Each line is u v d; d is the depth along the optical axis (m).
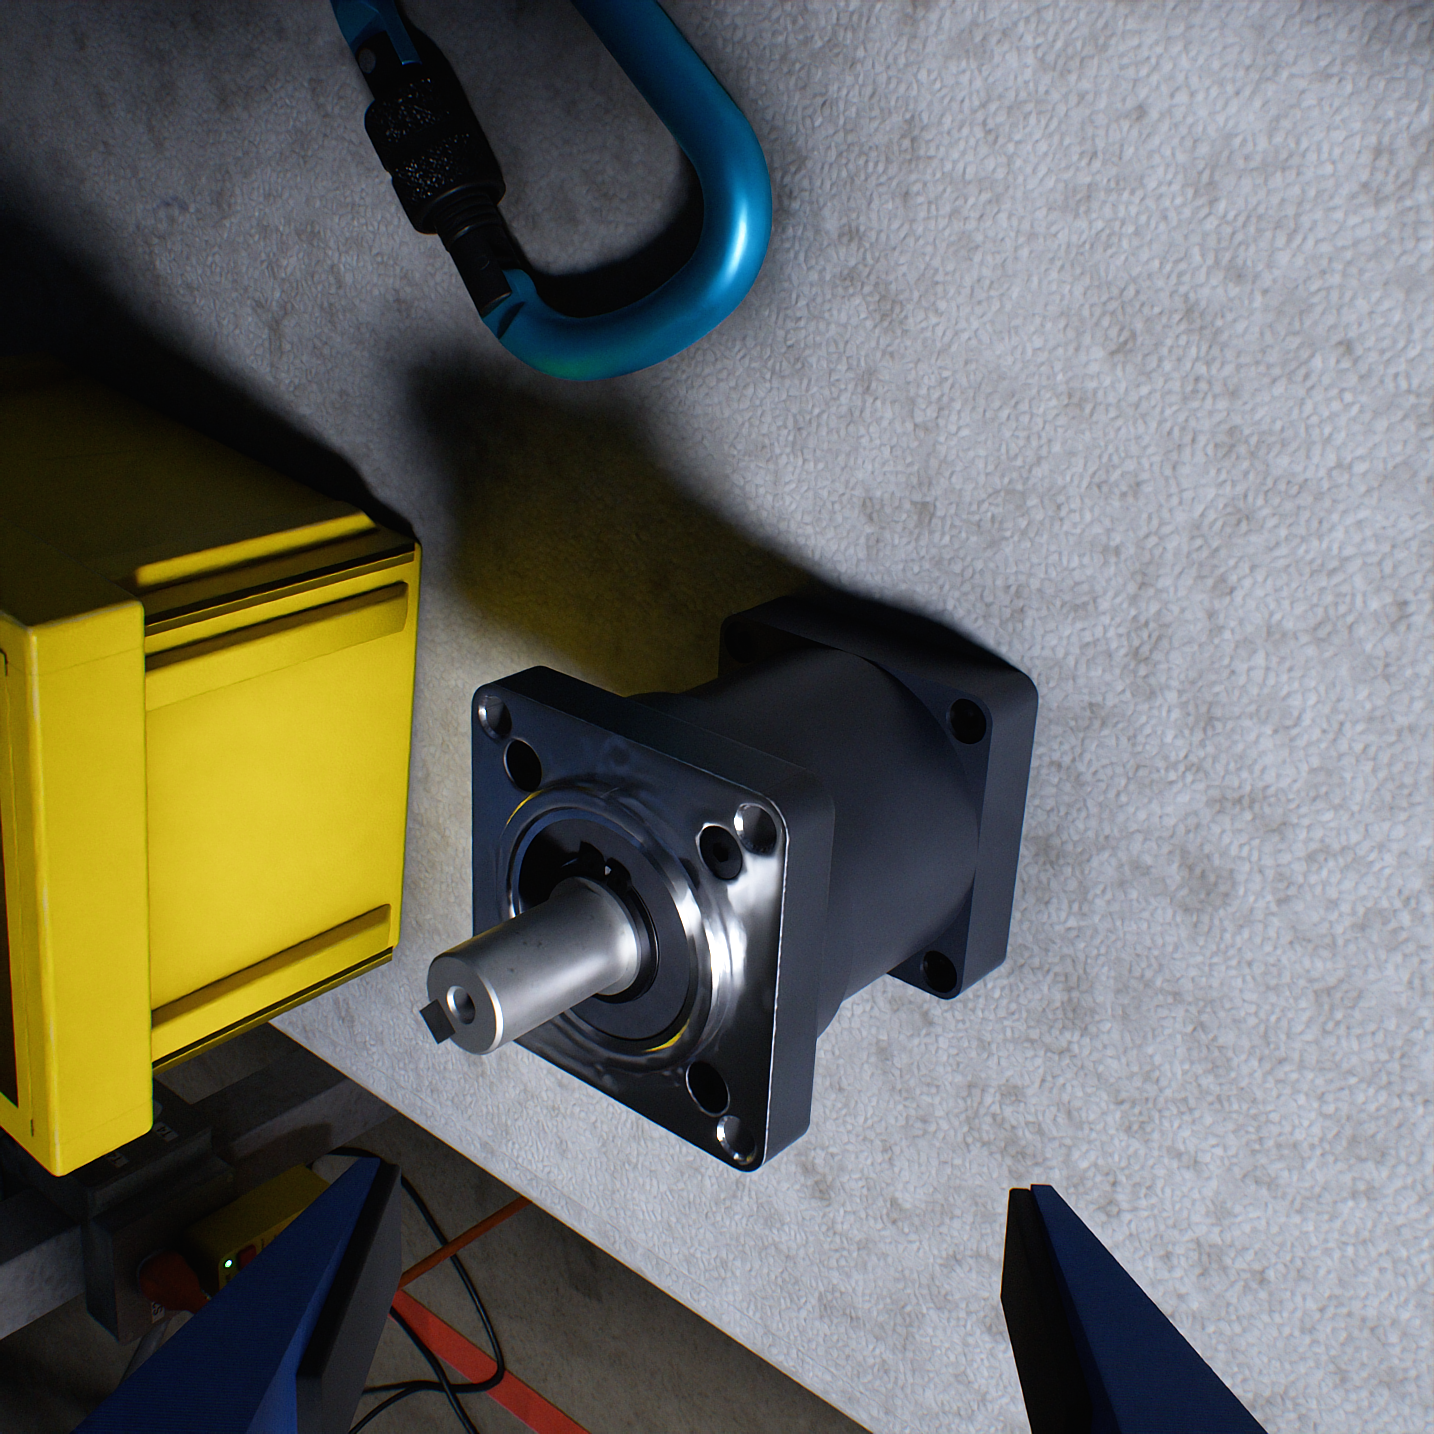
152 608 0.307
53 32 0.387
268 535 0.330
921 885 0.256
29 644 0.281
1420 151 0.213
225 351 0.378
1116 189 0.239
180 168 0.371
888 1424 0.336
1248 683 0.246
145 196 0.382
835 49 0.261
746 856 0.225
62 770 0.295
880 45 0.256
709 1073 0.241
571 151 0.300
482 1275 1.771
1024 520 0.262
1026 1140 0.293
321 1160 1.914
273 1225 1.241
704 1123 0.244
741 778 0.224
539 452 0.324
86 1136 0.331
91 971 0.316
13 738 0.292
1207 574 0.245
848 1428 1.476
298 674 0.337
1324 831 0.244
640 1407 1.657
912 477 0.273
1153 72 0.231
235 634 0.320
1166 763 0.257
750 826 0.226
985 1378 0.314
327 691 0.345
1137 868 0.265
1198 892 0.260
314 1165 1.926
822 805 0.225
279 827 0.349
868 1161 0.318
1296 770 0.244
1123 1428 0.126
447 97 0.302
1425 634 0.228
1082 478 0.254
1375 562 0.229
